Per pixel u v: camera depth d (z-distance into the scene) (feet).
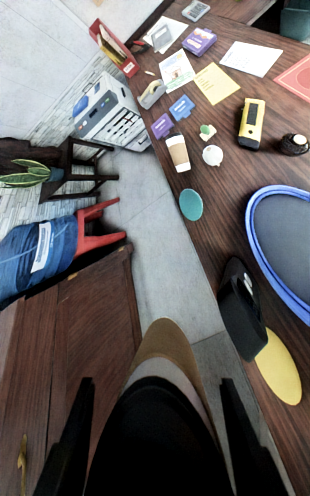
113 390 1.902
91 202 4.679
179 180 1.365
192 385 0.227
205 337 2.233
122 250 3.148
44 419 1.451
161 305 2.701
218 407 1.916
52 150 3.740
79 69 3.151
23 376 1.503
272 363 0.709
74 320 2.018
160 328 0.322
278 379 0.684
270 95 1.224
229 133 1.285
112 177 4.444
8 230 2.922
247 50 1.530
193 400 0.203
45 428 1.428
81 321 2.063
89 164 5.336
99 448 0.178
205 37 1.877
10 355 1.498
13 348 1.533
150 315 2.732
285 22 3.155
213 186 1.182
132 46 3.300
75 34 2.691
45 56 2.715
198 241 1.086
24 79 2.815
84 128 2.733
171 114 1.767
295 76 1.172
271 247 0.863
